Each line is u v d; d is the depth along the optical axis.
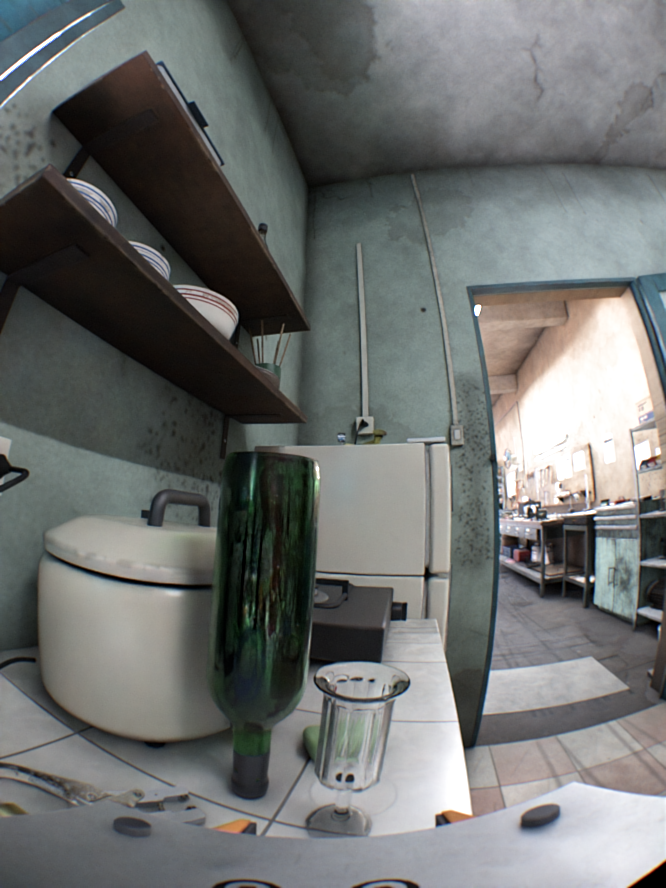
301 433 1.576
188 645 0.236
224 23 1.072
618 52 0.831
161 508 0.333
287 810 0.133
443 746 0.201
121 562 0.247
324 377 1.644
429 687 0.339
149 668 0.216
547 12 0.837
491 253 1.585
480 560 1.114
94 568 0.244
